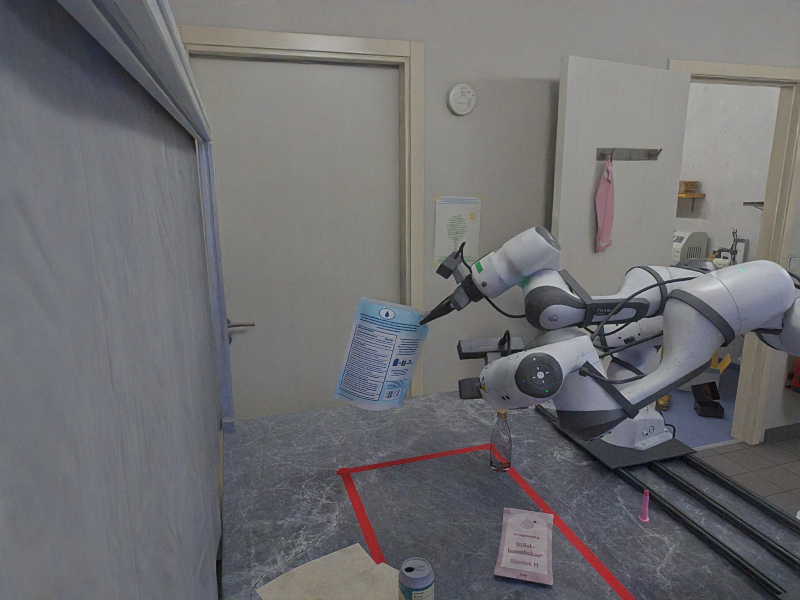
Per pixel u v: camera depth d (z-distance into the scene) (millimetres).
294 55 2042
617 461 1548
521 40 2311
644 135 2436
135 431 446
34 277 228
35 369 222
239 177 2147
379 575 1153
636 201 2495
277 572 1168
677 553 1219
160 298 610
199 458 988
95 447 320
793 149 2931
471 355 1033
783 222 3018
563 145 2181
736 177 4372
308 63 2138
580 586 1125
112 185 421
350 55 2106
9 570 192
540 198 2502
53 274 257
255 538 1276
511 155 2410
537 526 1278
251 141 2133
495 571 1151
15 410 202
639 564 1186
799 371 3168
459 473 1541
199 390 1113
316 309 2361
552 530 1298
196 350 1111
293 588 1122
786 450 3253
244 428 1814
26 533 205
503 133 2376
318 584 1113
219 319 1752
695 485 1477
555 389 829
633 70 2316
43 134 265
